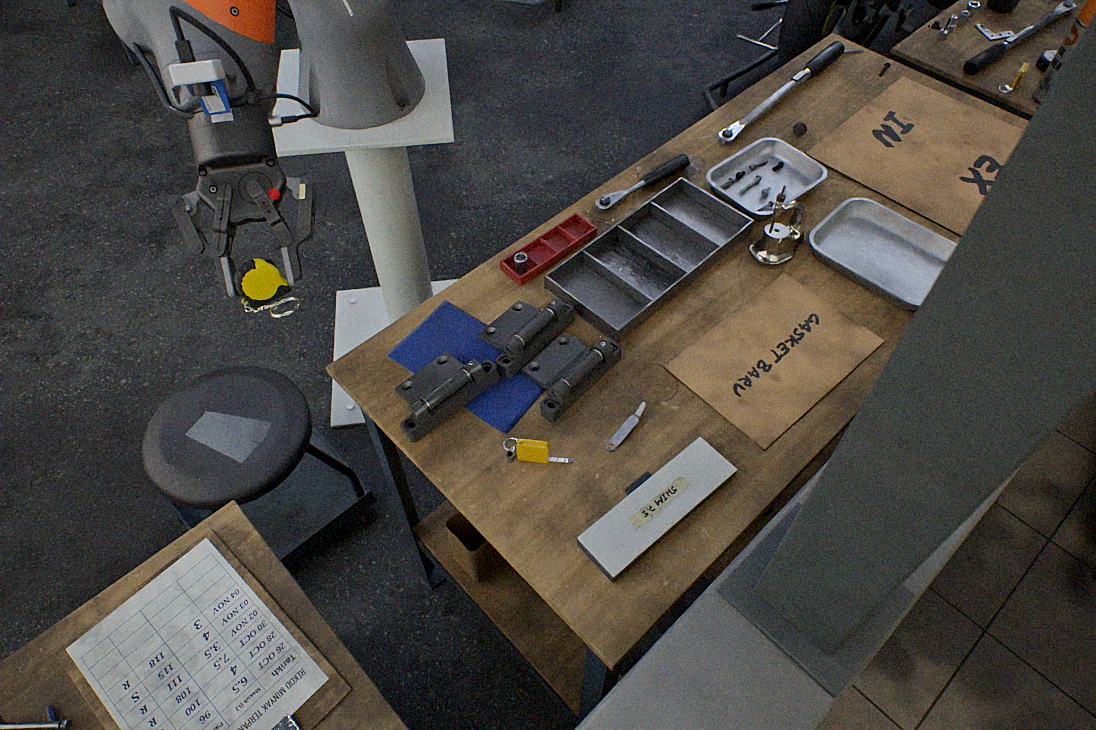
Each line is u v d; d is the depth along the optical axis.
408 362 1.075
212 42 0.697
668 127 2.699
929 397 0.452
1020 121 1.403
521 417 1.020
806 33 2.426
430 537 1.490
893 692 1.562
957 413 0.443
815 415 1.020
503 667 1.593
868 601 0.623
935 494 0.495
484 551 1.350
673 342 1.097
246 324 2.161
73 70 2.925
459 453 0.988
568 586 0.880
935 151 1.347
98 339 2.131
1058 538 1.762
